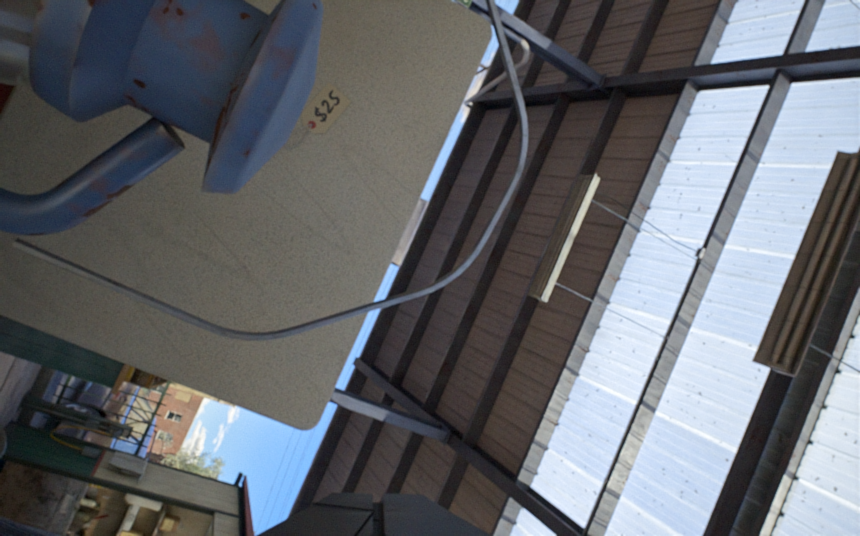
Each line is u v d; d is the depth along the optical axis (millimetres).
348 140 431
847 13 5943
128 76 177
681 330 5933
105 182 195
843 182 3115
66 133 396
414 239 10596
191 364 414
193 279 413
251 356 421
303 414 429
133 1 165
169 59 174
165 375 412
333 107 428
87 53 162
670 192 6831
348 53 430
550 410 6776
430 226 10658
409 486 8469
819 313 2922
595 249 7431
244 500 6143
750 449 4955
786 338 2989
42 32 158
